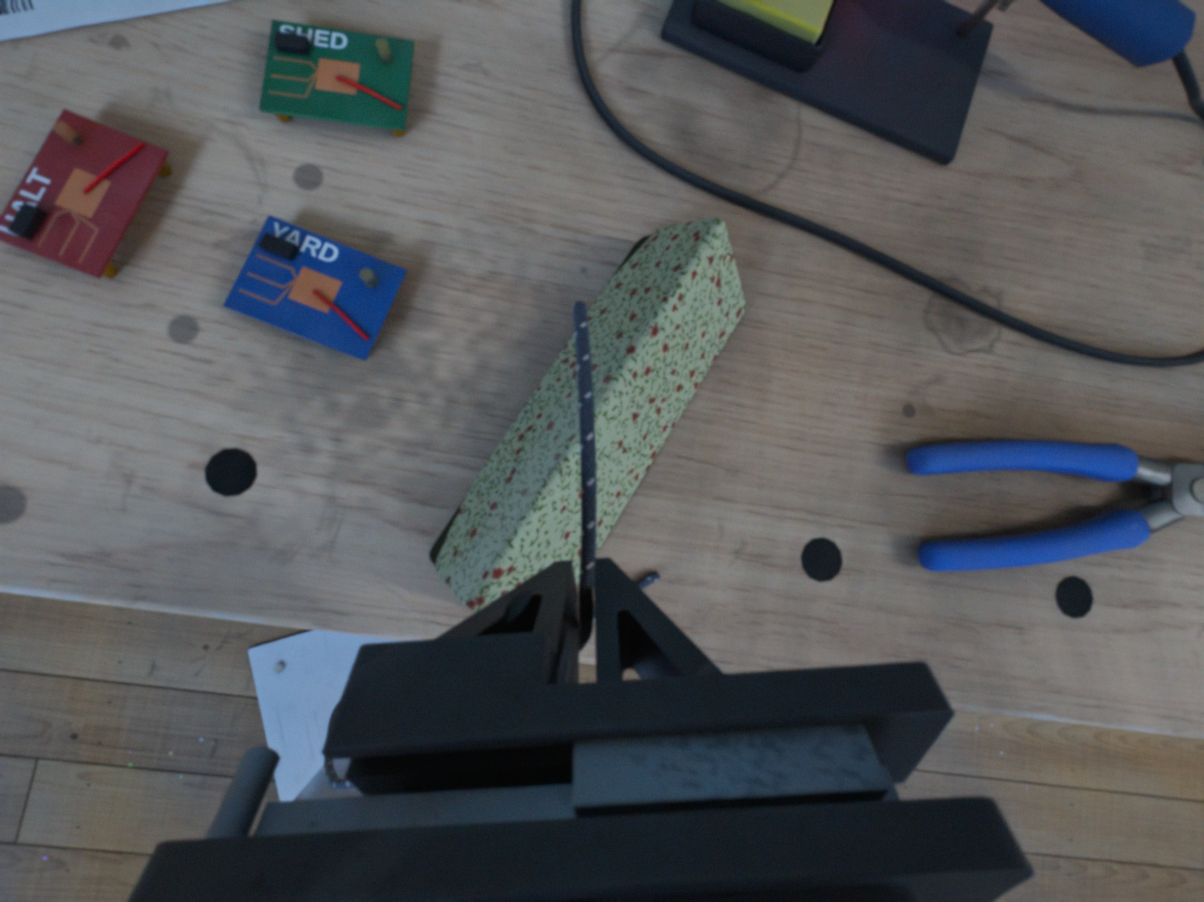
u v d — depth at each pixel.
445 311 0.216
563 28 0.236
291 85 0.209
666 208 0.232
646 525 0.216
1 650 0.964
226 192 0.211
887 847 0.059
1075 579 0.235
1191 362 0.250
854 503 0.227
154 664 0.990
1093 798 1.170
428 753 0.075
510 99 0.230
